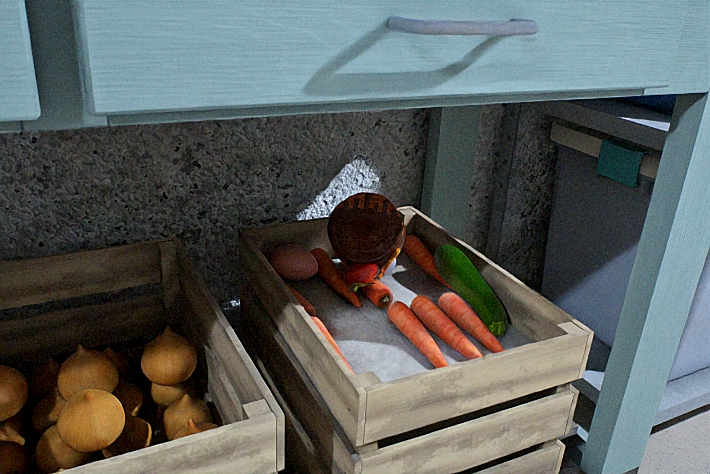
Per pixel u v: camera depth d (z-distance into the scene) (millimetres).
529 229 1455
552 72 531
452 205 1225
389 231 955
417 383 671
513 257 1432
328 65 436
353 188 1186
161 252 935
